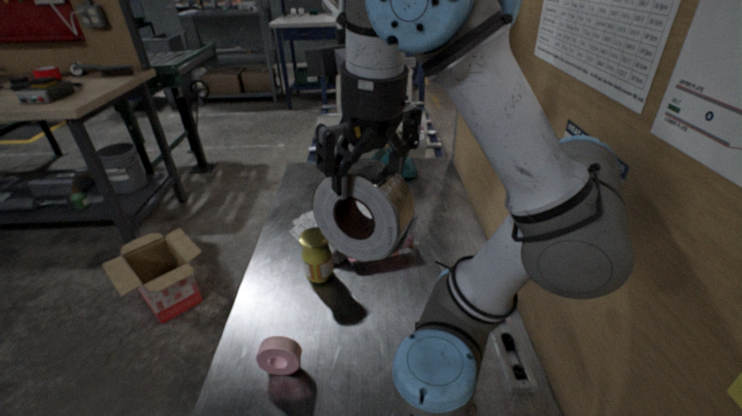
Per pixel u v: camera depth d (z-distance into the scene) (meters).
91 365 1.622
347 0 0.366
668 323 0.349
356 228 0.552
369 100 0.403
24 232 2.455
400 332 0.691
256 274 0.829
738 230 0.278
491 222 0.867
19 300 1.952
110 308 1.890
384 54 0.379
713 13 0.291
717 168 0.292
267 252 0.891
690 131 0.316
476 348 0.451
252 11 4.097
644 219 0.374
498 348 0.641
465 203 1.046
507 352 0.650
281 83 4.860
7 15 2.079
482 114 0.259
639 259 0.384
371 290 0.780
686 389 0.331
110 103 1.984
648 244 0.370
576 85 0.488
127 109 2.504
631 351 0.401
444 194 1.088
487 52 0.240
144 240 1.934
